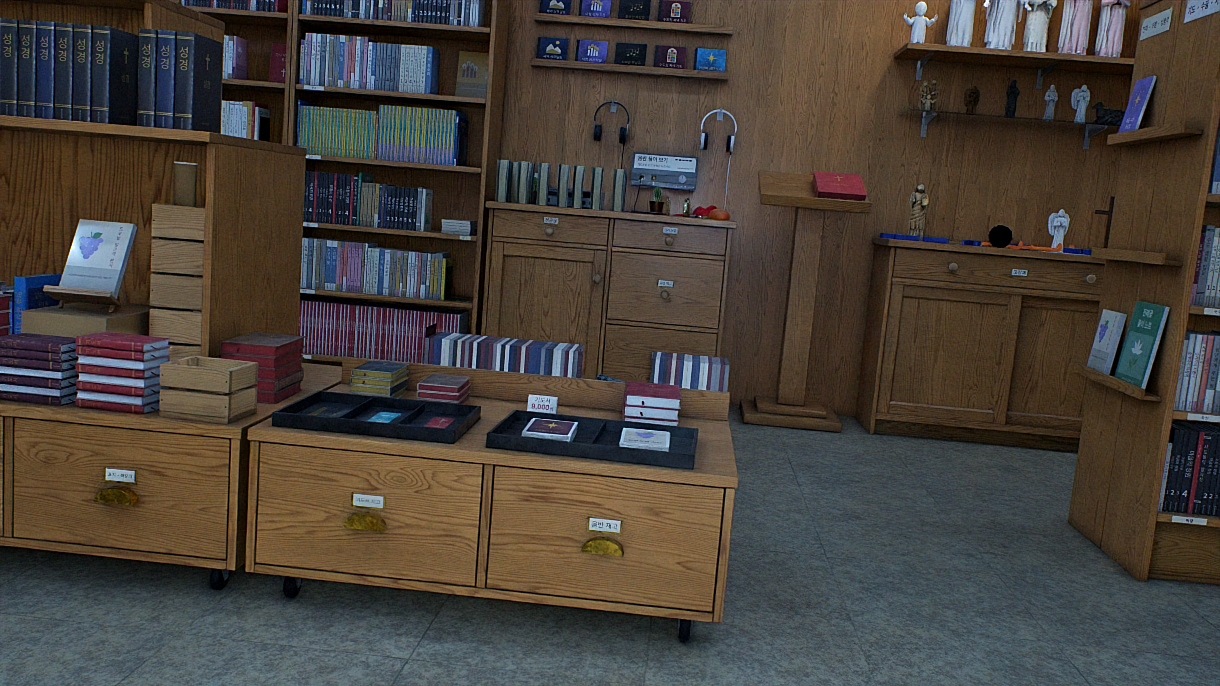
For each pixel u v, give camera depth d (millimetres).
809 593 2564
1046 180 4801
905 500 3521
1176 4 2961
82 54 2371
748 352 5004
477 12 4619
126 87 2453
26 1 2629
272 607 2215
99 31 2361
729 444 2369
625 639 2201
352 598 2298
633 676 2030
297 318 2939
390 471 2138
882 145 4836
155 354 2220
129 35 2445
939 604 2562
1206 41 2763
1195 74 2807
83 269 2498
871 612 2471
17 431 2189
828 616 2424
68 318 2400
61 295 2461
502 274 4594
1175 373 2792
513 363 2758
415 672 1971
